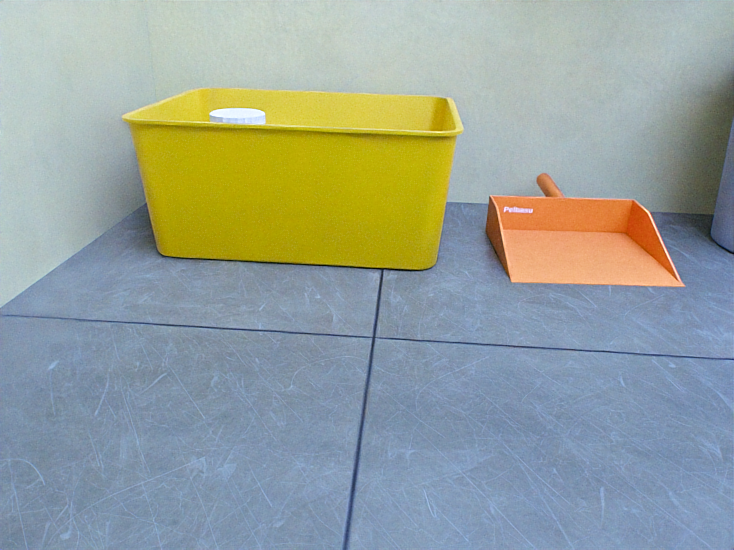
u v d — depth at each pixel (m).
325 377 0.617
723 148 1.105
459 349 0.675
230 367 0.629
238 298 0.775
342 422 0.552
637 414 0.575
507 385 0.613
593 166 1.136
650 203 1.156
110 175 0.988
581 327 0.729
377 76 1.100
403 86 1.104
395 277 0.848
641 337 0.711
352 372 0.627
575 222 1.025
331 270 0.865
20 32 0.744
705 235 1.044
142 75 1.084
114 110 0.989
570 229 1.030
